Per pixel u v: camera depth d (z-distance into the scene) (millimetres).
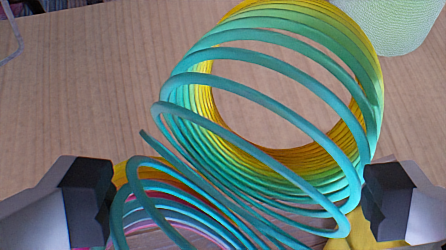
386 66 404
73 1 597
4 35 280
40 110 259
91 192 78
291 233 281
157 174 154
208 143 153
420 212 106
